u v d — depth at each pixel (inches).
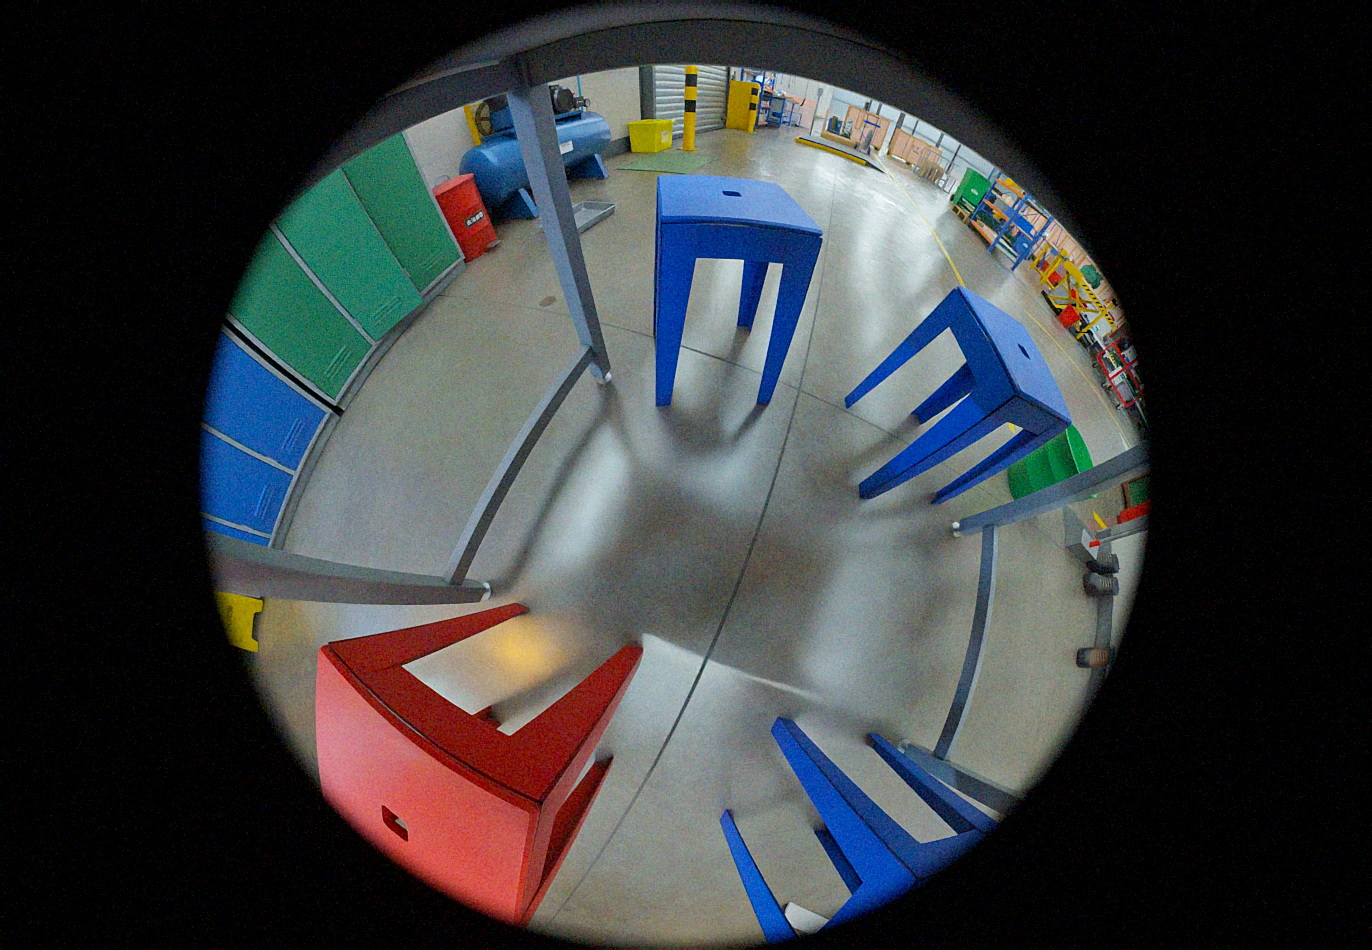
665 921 8.37
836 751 16.88
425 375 30.53
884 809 13.35
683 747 17.69
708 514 24.69
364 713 4.11
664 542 23.82
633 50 3.94
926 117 3.02
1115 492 25.68
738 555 23.49
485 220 37.67
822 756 12.76
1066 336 53.73
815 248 13.61
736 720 18.56
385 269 23.79
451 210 30.60
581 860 12.16
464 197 30.45
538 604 21.69
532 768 5.44
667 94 61.19
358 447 26.70
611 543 23.71
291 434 20.07
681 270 15.43
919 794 8.96
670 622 21.54
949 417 14.89
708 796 15.80
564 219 13.18
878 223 53.32
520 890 2.46
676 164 62.06
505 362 30.70
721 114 99.42
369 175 13.79
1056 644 16.78
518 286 36.49
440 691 17.92
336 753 3.11
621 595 22.23
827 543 23.80
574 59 4.25
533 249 40.93
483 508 18.51
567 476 25.71
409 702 5.47
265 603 16.51
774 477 25.93
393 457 26.20
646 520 24.44
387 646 7.36
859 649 20.34
